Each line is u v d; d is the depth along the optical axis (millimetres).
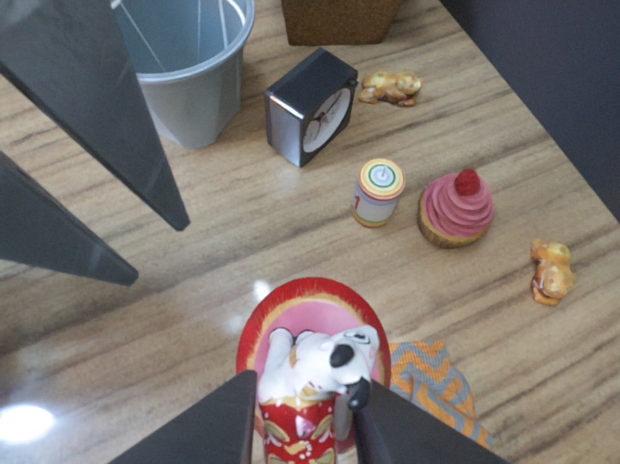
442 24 526
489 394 344
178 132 401
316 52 386
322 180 423
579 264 396
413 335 362
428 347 356
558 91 428
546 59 427
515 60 465
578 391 348
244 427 94
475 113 468
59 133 434
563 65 411
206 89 356
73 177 413
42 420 322
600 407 343
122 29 392
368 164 364
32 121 439
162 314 360
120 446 317
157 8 407
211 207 405
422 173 431
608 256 401
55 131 434
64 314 357
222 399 107
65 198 403
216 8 399
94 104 90
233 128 445
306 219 404
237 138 440
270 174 423
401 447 89
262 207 407
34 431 318
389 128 454
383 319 367
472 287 382
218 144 436
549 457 326
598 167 416
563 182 435
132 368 341
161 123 398
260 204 409
